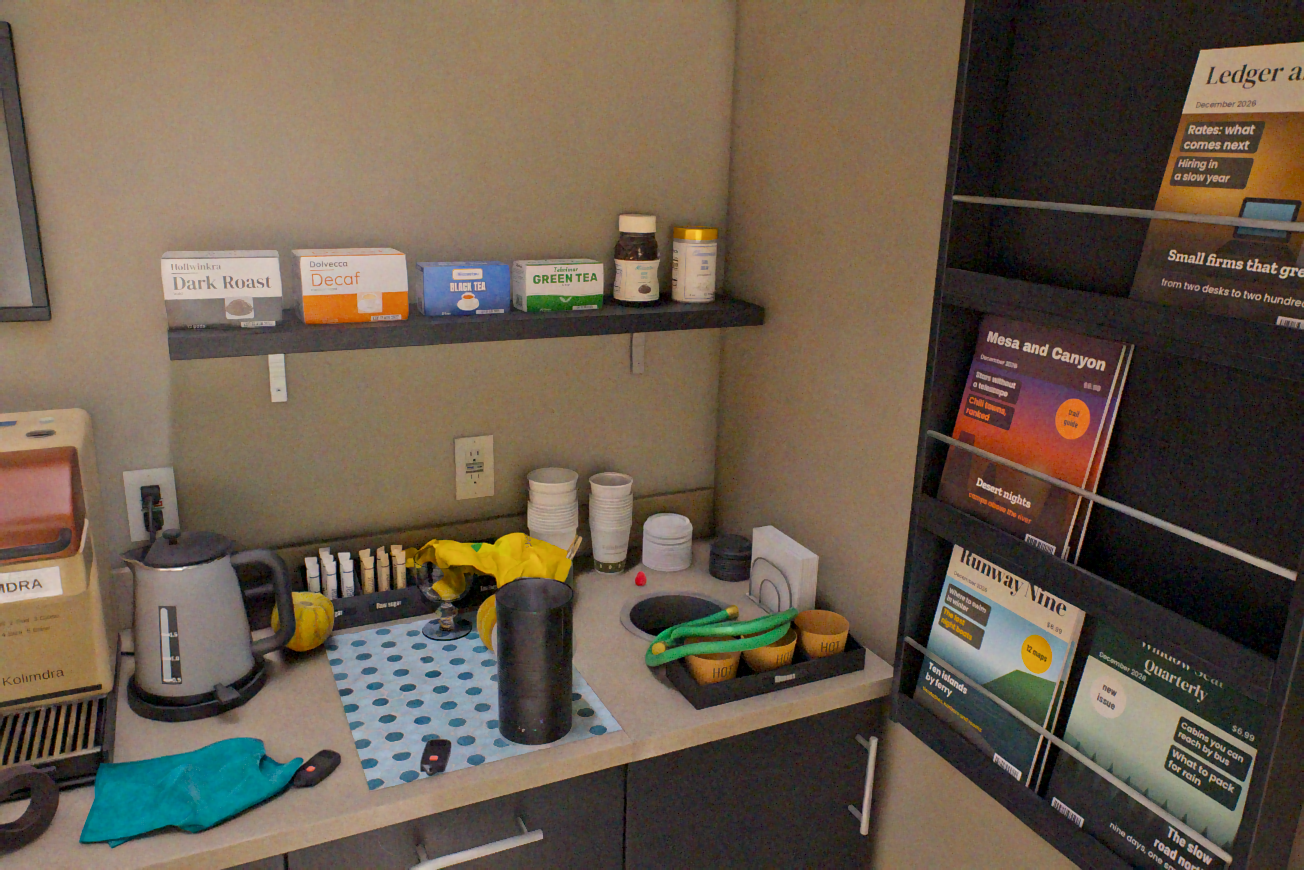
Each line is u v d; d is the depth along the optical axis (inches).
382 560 63.19
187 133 56.74
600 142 67.59
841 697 57.41
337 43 58.90
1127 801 42.63
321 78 59.02
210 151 57.49
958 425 50.28
